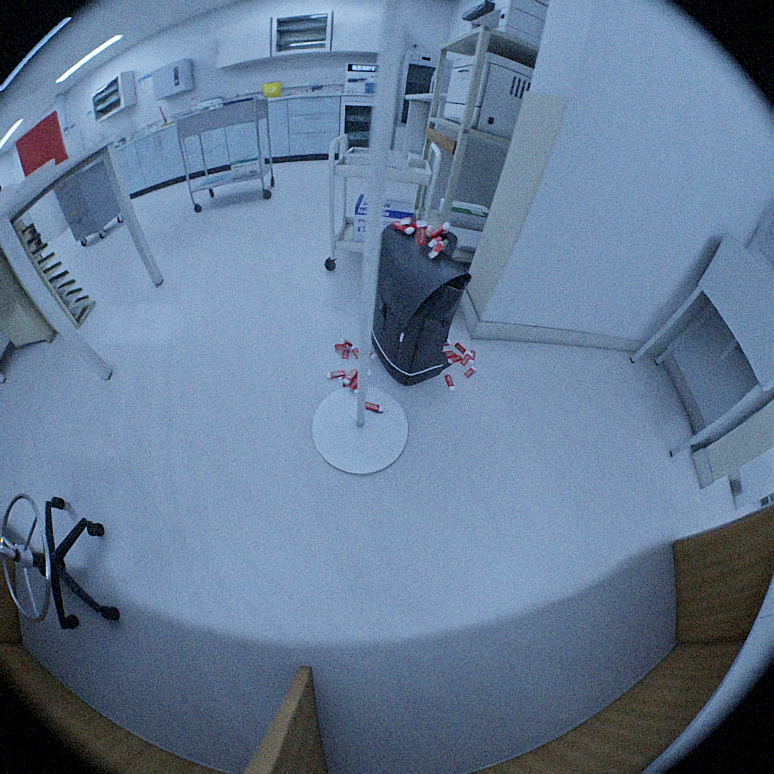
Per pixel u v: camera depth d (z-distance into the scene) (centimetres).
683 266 66.7
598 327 106.3
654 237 60.1
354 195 189.8
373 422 83.8
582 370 108.5
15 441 53.7
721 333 73.0
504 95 57.6
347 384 90.0
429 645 51.3
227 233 148.5
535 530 70.2
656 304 89.6
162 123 183.8
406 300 64.7
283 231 149.4
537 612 55.4
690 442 74.2
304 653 47.6
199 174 242.5
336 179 214.6
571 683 37.6
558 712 30.9
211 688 34.5
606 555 63.6
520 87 53.0
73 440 66.0
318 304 113.7
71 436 66.6
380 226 31.6
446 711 37.9
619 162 41.9
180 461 72.1
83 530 45.1
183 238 147.1
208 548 59.8
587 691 33.5
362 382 61.6
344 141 93.8
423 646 51.1
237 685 37.5
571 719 27.0
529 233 69.3
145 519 59.6
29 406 66.3
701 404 91.2
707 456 74.5
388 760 25.9
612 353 119.0
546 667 43.6
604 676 35.5
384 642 51.6
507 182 68.4
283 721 20.5
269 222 156.7
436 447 83.9
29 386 71.9
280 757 11.4
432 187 88.2
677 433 93.9
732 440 57.7
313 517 69.4
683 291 78.9
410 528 70.0
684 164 30.7
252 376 91.8
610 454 85.7
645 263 71.2
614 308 94.8
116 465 66.3
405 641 51.9
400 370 87.4
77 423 70.2
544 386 100.9
